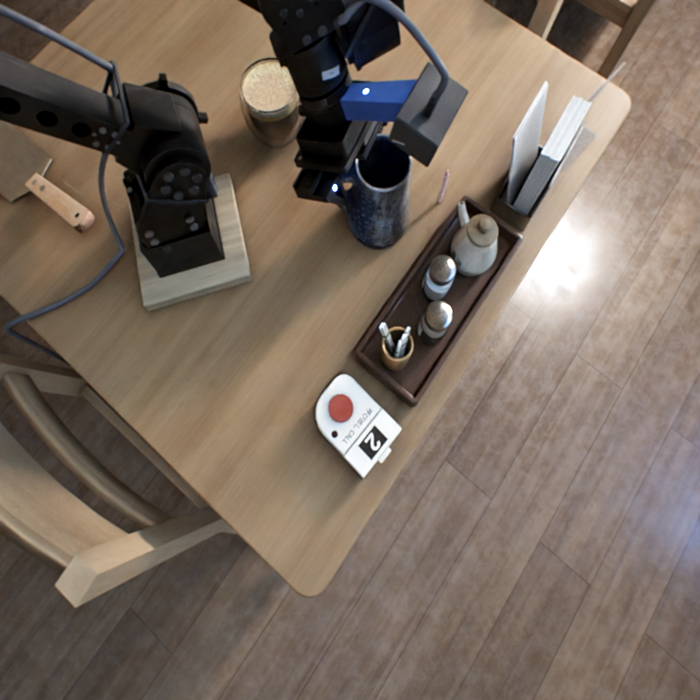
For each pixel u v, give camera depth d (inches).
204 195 20.49
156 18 29.91
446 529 48.93
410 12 29.90
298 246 25.82
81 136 16.98
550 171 22.00
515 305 55.10
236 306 24.96
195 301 25.05
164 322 24.77
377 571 47.96
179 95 19.62
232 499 22.49
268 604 47.24
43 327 24.74
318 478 22.72
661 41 64.54
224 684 45.50
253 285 25.26
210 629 46.71
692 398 52.21
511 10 66.18
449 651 46.08
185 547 28.06
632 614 46.83
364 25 16.65
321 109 19.08
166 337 24.56
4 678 45.84
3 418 52.15
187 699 45.21
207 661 46.00
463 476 50.26
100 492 27.19
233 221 25.47
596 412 51.88
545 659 45.87
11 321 24.70
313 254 25.69
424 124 16.86
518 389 52.59
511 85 28.43
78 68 28.96
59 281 25.40
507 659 45.88
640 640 46.26
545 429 51.45
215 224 24.63
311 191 20.95
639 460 50.56
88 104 16.57
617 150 60.31
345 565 48.12
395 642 46.31
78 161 27.29
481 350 53.75
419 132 16.77
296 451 23.04
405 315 24.52
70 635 46.68
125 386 23.91
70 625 46.90
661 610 46.91
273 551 21.90
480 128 27.67
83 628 46.82
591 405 52.08
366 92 18.40
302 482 22.67
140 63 29.03
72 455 27.73
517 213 25.06
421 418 23.41
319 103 18.86
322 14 15.65
